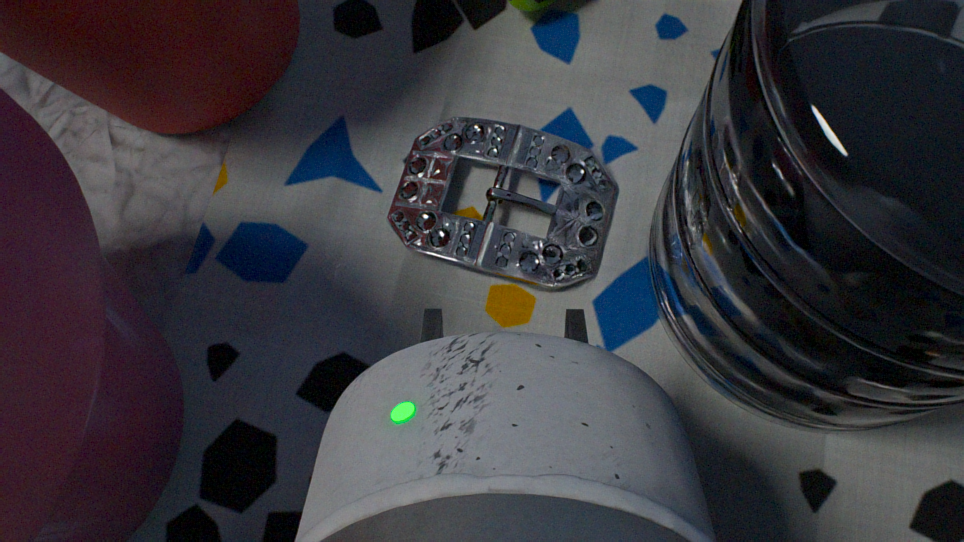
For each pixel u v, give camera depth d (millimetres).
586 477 127
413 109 276
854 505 229
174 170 274
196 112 258
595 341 248
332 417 160
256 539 234
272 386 248
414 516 107
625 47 280
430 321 187
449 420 138
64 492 164
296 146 274
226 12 224
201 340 253
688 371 244
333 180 269
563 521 104
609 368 154
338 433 151
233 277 260
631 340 247
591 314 250
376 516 110
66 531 175
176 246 265
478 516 104
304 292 257
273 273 259
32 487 136
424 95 278
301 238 263
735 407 240
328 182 269
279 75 273
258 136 275
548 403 141
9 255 128
